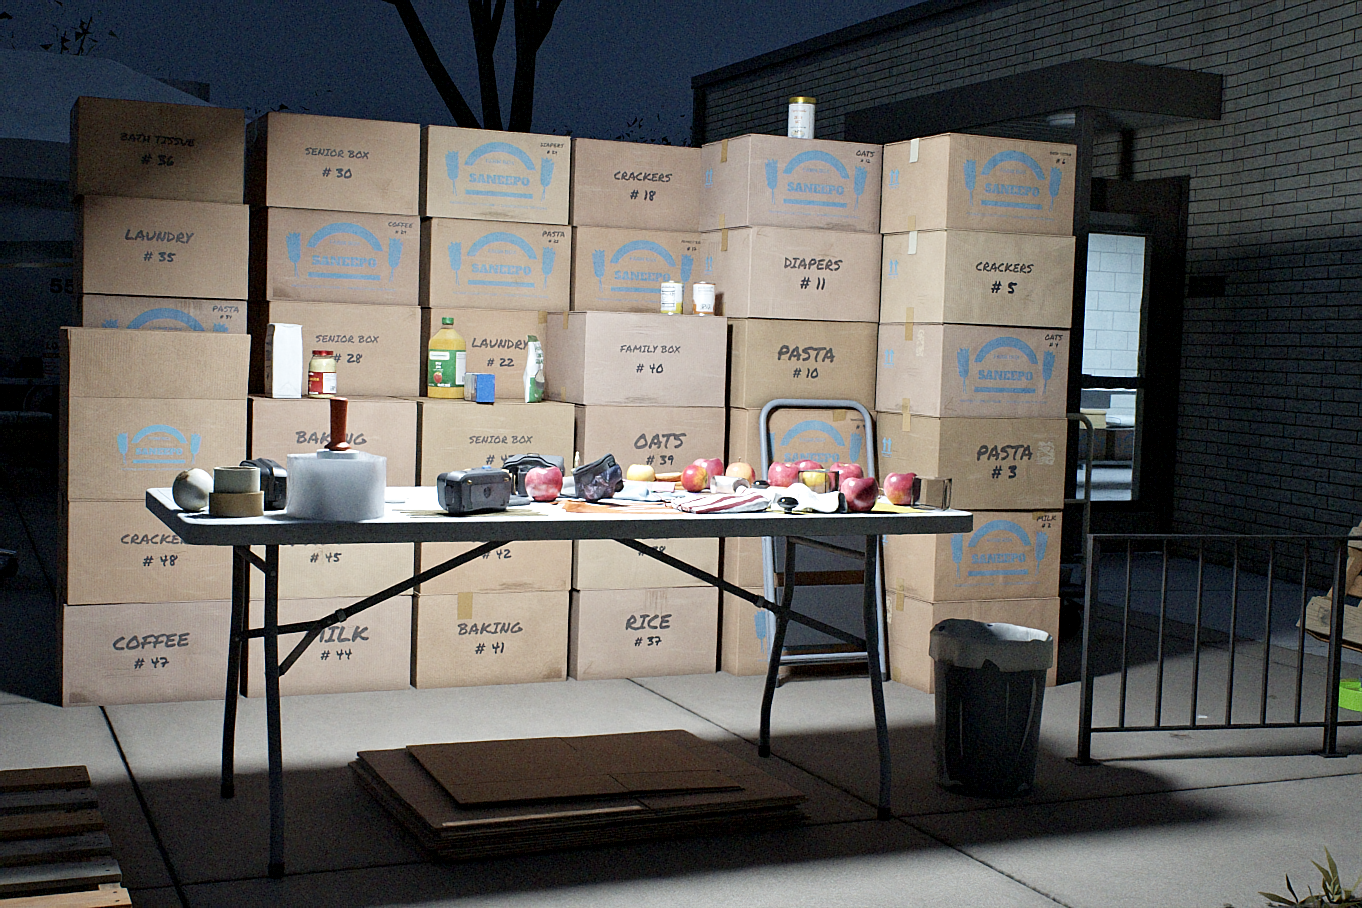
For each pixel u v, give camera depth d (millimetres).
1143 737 5005
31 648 5810
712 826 3847
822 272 5739
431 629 5349
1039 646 4229
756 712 5172
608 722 4969
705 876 3555
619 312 5532
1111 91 9066
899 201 5700
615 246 5963
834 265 5756
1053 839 3913
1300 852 3875
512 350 5838
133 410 4941
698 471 4317
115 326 5319
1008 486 5610
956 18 11815
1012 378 5597
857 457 5845
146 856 3565
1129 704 5479
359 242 5609
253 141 5681
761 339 5677
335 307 5580
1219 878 3659
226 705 3988
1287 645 6738
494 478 3641
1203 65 9506
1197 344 9556
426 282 5761
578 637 5555
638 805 3799
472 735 4750
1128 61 10122
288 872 3490
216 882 3425
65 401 4989
